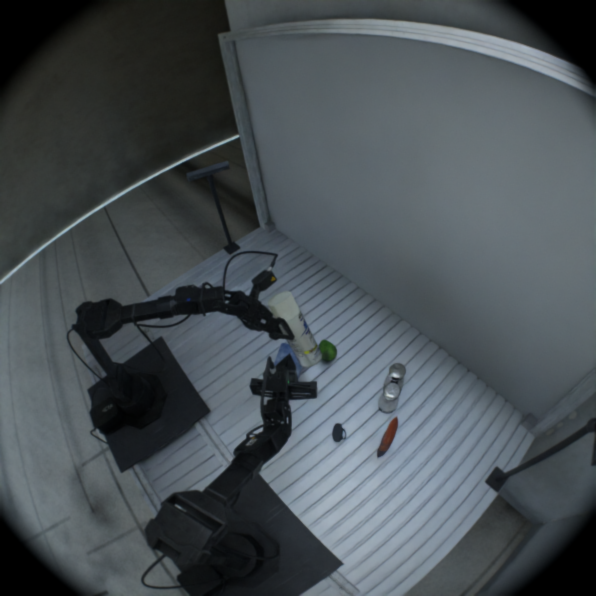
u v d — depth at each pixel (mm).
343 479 817
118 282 2851
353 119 780
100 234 3505
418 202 788
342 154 903
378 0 535
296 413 967
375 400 962
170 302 697
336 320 1176
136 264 2985
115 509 1505
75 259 3258
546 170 447
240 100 1090
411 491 761
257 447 569
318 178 1067
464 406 898
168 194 3831
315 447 898
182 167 4334
